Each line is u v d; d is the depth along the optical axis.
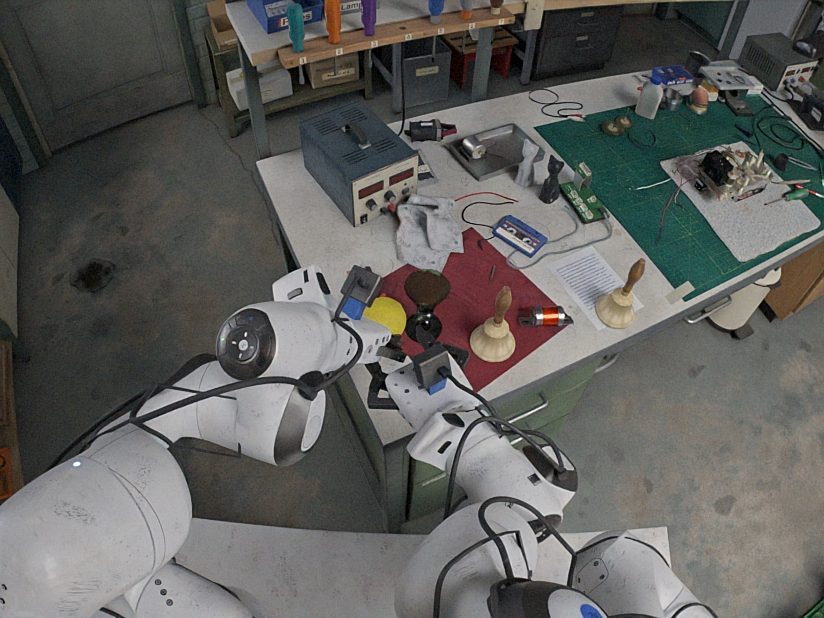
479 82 1.443
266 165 1.324
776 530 1.640
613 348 1.078
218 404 0.599
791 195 1.312
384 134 1.184
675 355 2.049
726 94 1.569
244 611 0.597
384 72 2.756
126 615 0.480
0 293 1.823
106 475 0.367
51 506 0.318
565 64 2.992
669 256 1.193
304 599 0.920
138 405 0.476
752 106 1.591
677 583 0.597
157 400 0.555
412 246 1.184
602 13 2.781
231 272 2.218
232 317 0.564
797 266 1.894
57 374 1.924
